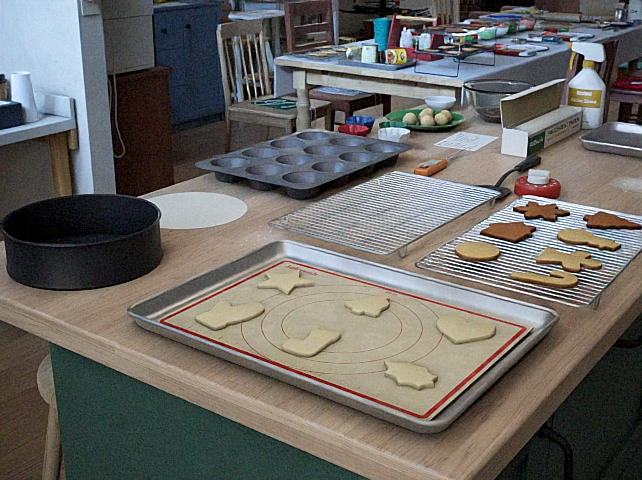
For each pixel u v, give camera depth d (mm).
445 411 908
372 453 848
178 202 1575
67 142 2966
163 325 1045
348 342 1046
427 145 1978
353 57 3986
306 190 1582
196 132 6000
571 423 1190
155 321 1054
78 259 1187
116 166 3320
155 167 3490
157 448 1083
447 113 2159
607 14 8978
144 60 3327
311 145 1836
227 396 954
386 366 984
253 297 1169
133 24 3244
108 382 1105
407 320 1104
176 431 1049
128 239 1215
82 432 1177
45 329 1136
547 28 5271
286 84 4333
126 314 1130
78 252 1184
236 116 4610
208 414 1002
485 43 4737
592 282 1234
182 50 5832
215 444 1011
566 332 1084
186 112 5990
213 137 5864
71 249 1181
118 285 1219
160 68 3416
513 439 880
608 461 1430
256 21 4759
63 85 2942
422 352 1022
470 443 854
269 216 1504
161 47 5671
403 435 867
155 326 1052
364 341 1049
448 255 1332
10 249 1221
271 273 1233
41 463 2350
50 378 1532
